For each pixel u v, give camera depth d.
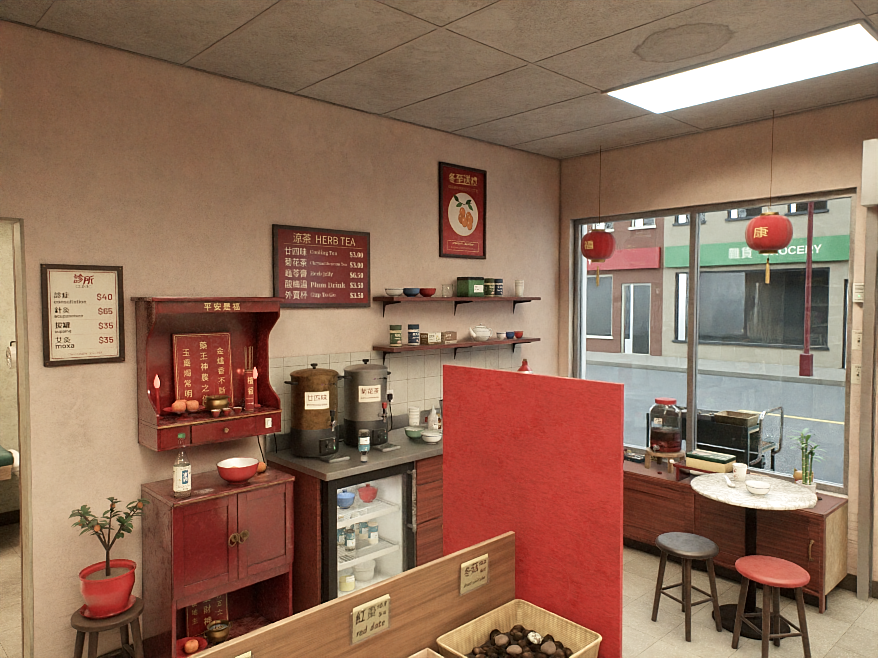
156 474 3.166
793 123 4.051
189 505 2.886
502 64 3.155
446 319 4.485
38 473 2.827
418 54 3.025
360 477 3.311
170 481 3.155
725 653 3.214
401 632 1.684
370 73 3.278
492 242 4.785
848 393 3.939
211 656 1.331
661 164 4.684
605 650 1.810
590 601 1.840
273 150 3.536
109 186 2.979
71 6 2.564
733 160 4.317
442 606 1.784
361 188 3.949
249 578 3.118
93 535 2.985
